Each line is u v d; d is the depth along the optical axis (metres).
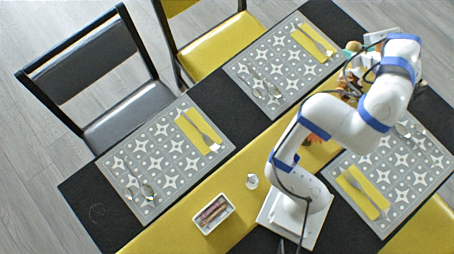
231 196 1.157
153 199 1.153
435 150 1.199
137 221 1.135
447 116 1.246
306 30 1.365
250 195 1.158
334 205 1.146
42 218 1.875
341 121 0.758
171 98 1.602
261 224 1.109
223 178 1.177
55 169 1.966
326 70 1.308
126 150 1.211
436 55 2.188
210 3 2.337
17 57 2.213
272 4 2.330
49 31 2.276
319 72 1.305
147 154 1.205
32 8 2.341
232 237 1.113
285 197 1.060
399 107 0.698
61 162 1.979
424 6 2.316
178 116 1.251
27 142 2.021
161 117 1.251
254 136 1.228
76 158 1.986
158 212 1.139
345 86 1.260
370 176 1.172
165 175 1.179
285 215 1.044
